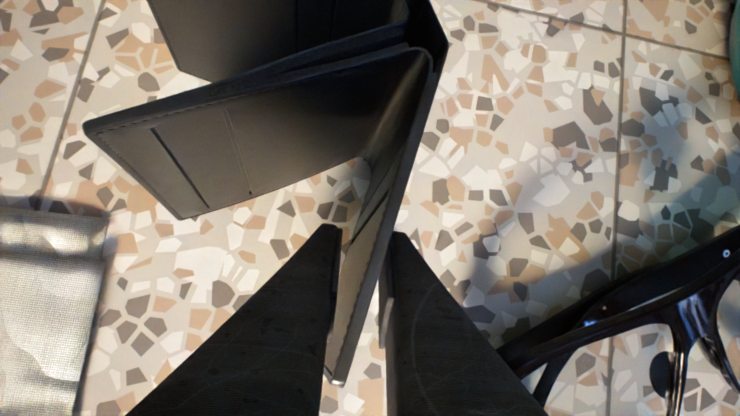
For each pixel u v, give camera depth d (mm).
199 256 173
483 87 202
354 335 93
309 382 72
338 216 182
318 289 90
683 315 153
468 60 203
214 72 176
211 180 145
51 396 154
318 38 136
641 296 183
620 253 195
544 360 147
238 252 175
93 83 180
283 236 178
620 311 181
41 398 153
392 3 113
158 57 185
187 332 167
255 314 82
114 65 182
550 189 196
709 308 156
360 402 170
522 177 196
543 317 185
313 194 183
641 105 210
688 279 186
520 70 206
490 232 189
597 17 217
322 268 96
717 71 220
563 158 200
